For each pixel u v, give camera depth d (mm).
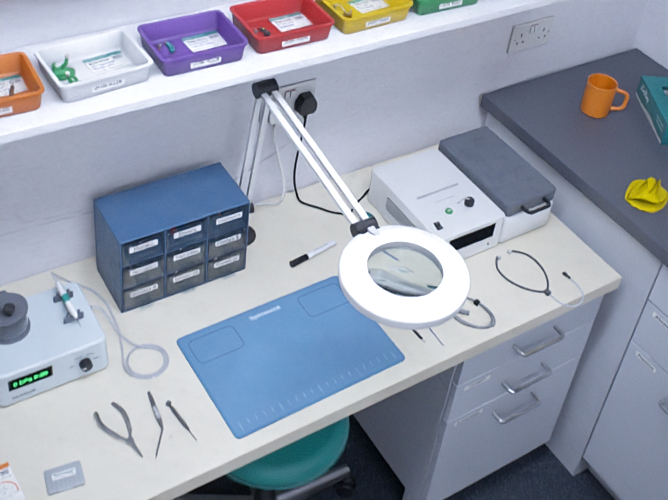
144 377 1898
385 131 2481
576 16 2665
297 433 1849
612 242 2345
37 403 1823
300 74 2201
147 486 1709
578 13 2662
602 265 2303
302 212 2340
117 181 2074
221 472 1775
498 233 2285
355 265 1632
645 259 2263
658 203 2289
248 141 2039
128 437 1777
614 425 2487
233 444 1797
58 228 2055
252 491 2442
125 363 1920
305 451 2098
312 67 2210
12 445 1746
